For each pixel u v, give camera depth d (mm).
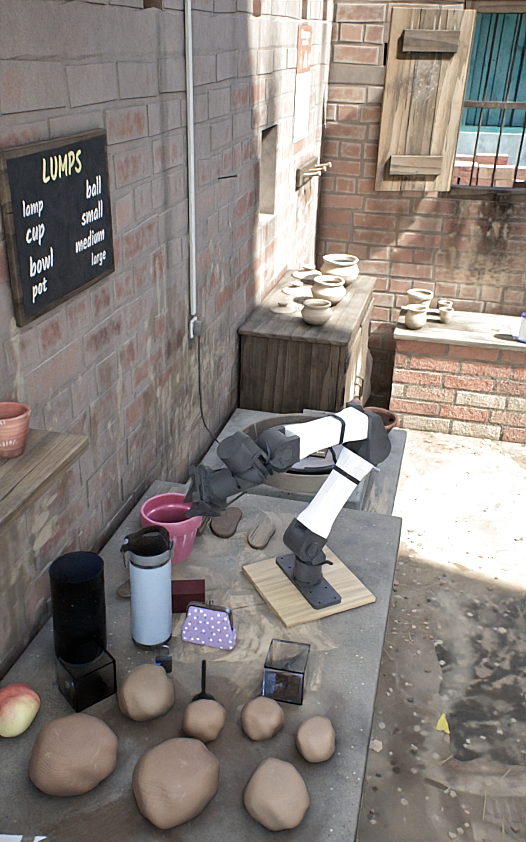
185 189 2319
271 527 2070
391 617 3012
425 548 3427
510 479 4003
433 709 2622
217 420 2977
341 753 1458
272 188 3429
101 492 1991
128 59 1857
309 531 1774
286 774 1334
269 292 3560
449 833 2235
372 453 1768
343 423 1711
